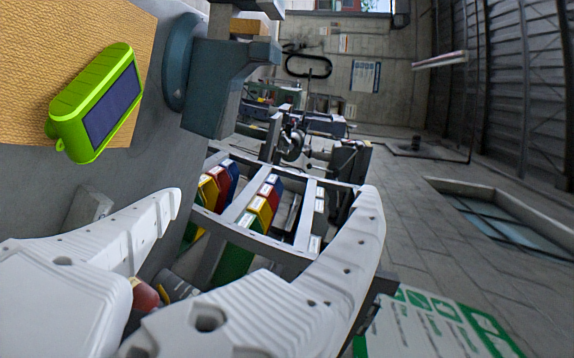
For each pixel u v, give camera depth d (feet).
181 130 1.476
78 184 0.973
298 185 3.006
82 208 0.896
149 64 1.238
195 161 1.650
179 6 1.404
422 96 5.502
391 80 8.185
